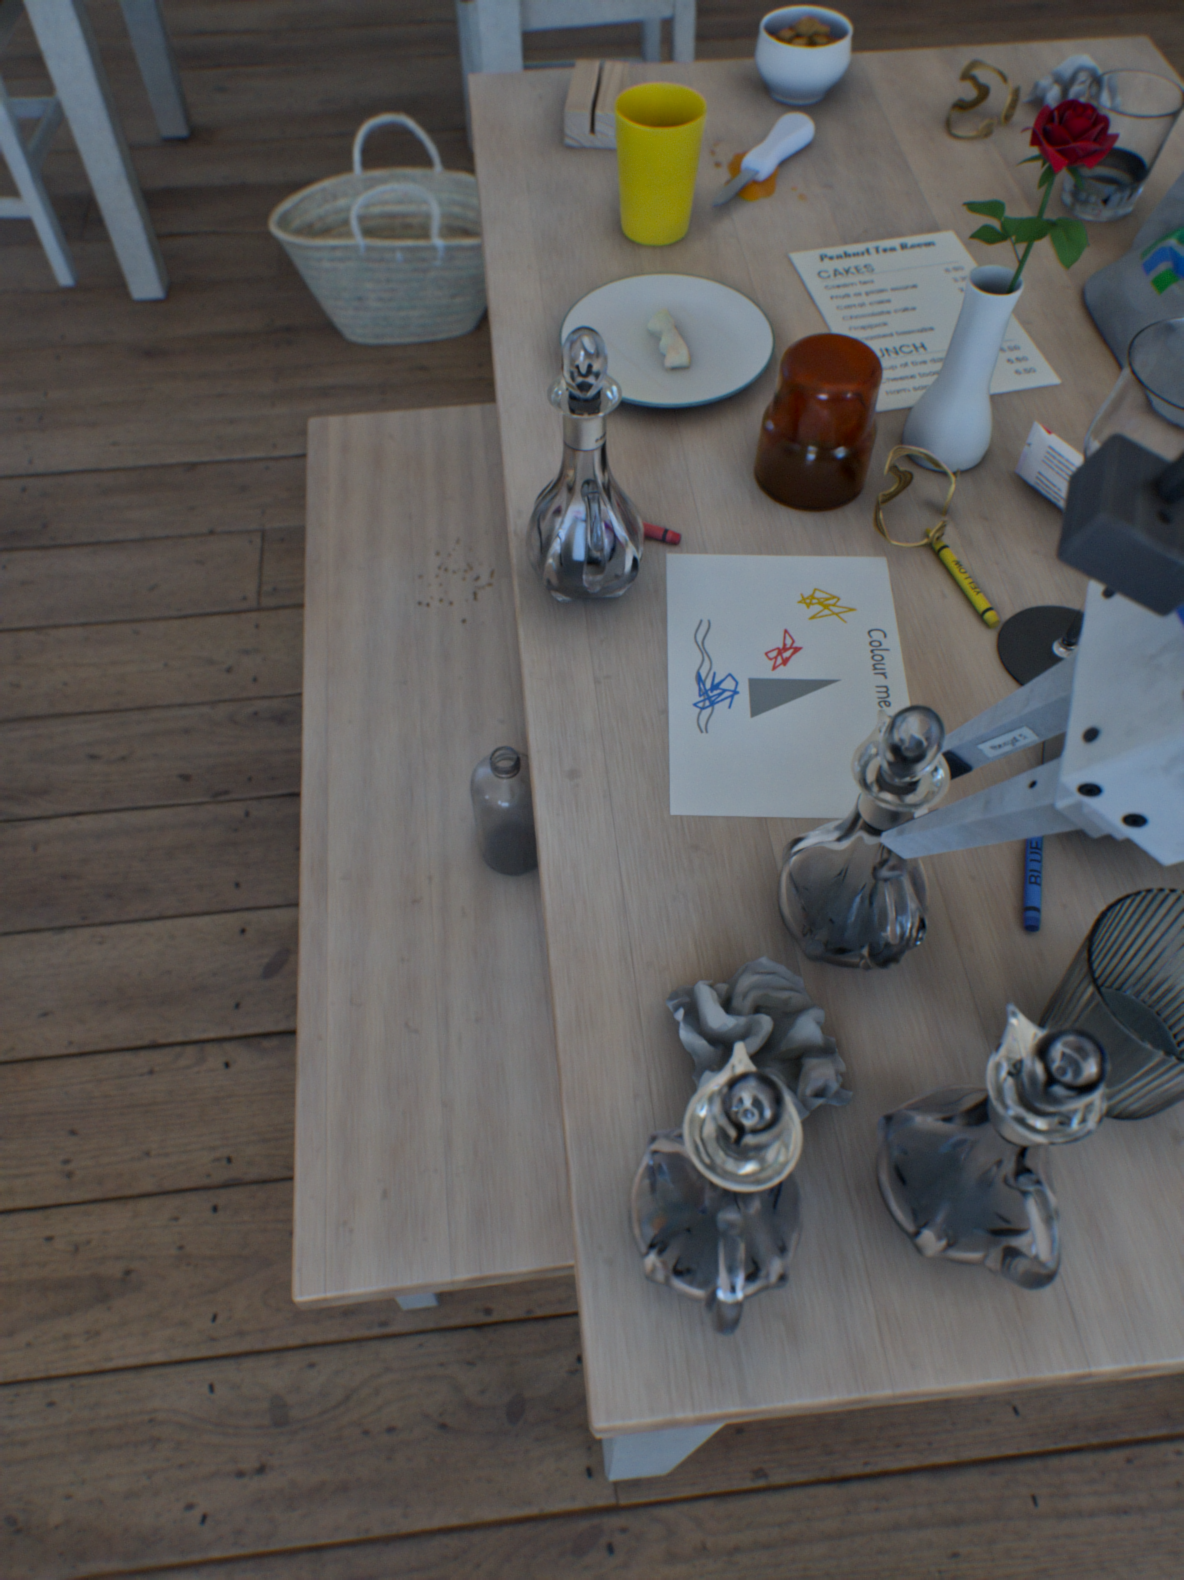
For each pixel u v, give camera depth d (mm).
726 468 824
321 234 2059
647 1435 725
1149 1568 1084
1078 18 2833
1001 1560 1087
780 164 1050
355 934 947
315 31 2817
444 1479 1125
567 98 1059
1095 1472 1127
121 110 2607
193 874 1504
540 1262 805
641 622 742
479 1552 1092
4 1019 1393
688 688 711
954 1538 1097
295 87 2663
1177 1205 539
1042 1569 1083
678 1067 577
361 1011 909
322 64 2725
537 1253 808
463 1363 1182
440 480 1252
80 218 2363
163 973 1425
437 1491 1120
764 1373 500
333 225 2061
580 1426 1150
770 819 658
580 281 951
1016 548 778
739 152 1062
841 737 690
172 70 2423
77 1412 1159
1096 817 406
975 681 714
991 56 1161
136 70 2711
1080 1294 517
